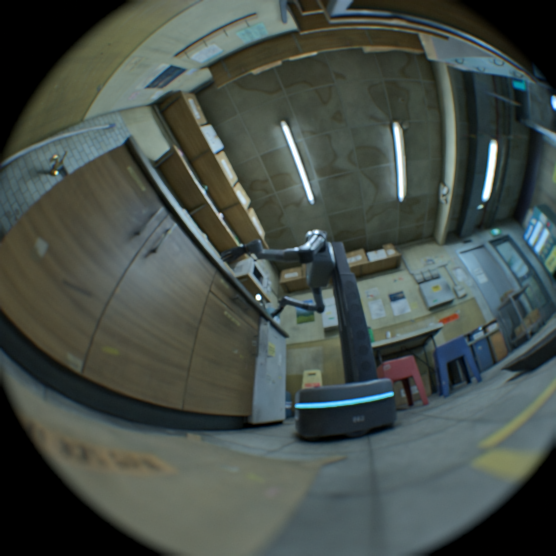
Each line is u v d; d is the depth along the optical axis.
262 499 0.105
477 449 0.076
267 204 2.556
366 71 1.119
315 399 0.599
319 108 1.558
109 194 0.361
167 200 0.626
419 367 1.717
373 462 0.218
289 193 2.432
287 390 2.130
